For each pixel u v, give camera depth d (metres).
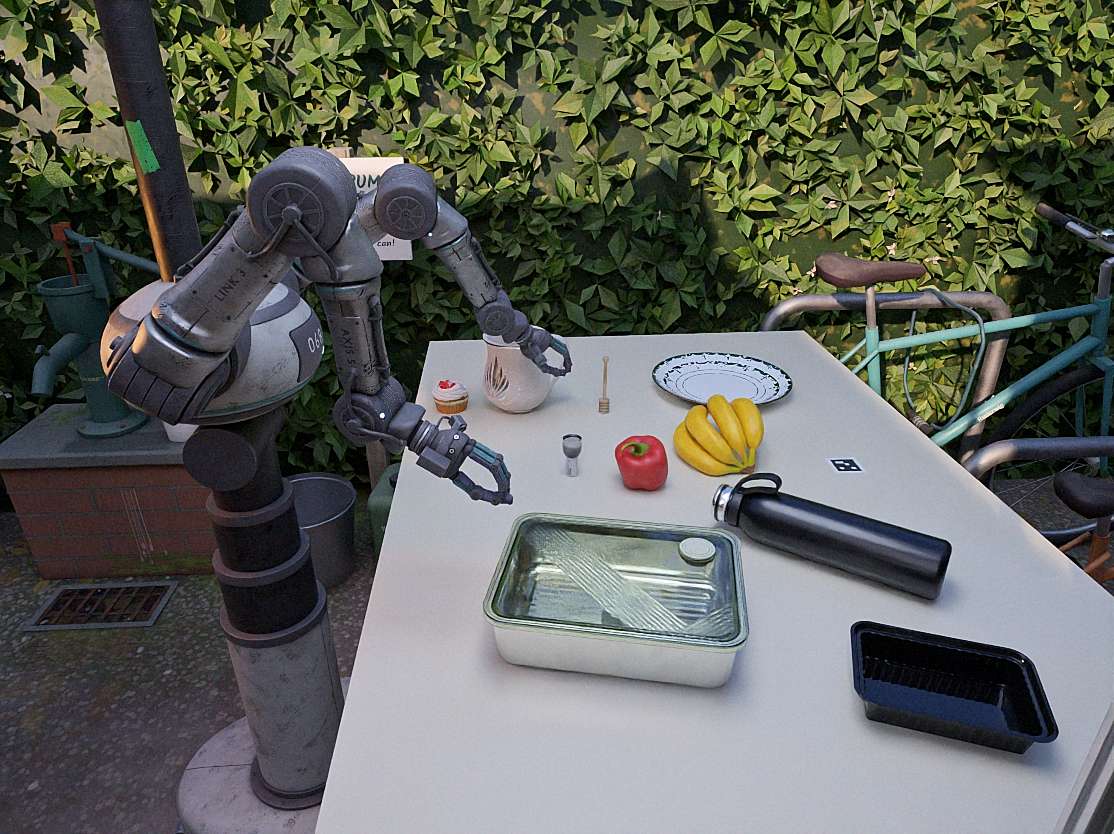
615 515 1.030
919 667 0.763
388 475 2.131
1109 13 2.084
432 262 2.252
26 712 1.686
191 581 2.112
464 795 0.636
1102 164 2.165
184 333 0.685
